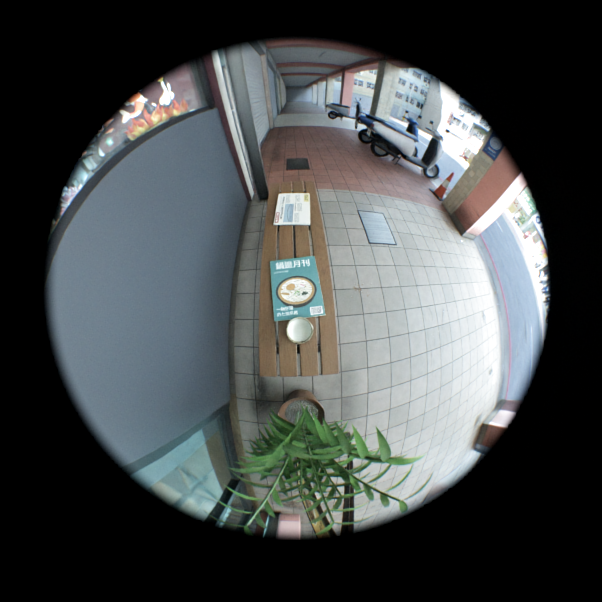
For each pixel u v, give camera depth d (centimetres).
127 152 14.3
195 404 49.2
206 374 65.9
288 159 183.4
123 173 16.2
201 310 71.6
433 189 167.4
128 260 27.6
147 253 35.9
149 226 35.0
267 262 70.1
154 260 39.7
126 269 27.0
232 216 111.9
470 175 76.0
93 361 10.9
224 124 62.2
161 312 42.9
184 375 48.9
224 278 101.8
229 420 76.8
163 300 44.6
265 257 71.0
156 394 30.0
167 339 44.1
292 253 71.3
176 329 50.5
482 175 55.4
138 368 26.5
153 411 25.1
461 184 100.3
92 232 12.5
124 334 24.5
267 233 76.0
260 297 64.5
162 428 24.6
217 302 90.2
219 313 91.7
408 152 152.3
